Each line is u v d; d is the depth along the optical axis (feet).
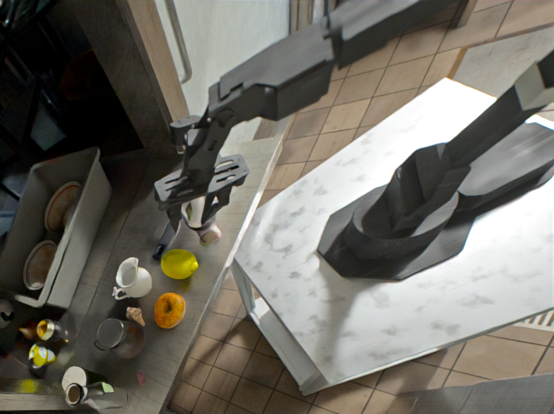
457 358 2.899
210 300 2.049
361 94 3.941
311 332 1.798
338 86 4.153
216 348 4.524
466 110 1.549
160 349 2.197
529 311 1.282
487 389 1.604
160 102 2.066
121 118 7.360
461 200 1.405
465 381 2.835
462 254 1.450
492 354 2.762
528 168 1.264
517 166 1.286
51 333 2.691
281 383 3.851
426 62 3.551
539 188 1.335
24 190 3.280
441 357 2.970
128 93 2.084
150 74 1.889
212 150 1.101
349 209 1.779
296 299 1.890
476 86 3.213
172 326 2.117
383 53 3.871
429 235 1.418
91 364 2.644
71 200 3.245
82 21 1.720
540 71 0.868
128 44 1.743
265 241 2.097
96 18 1.671
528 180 1.338
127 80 1.984
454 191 1.171
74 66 7.741
